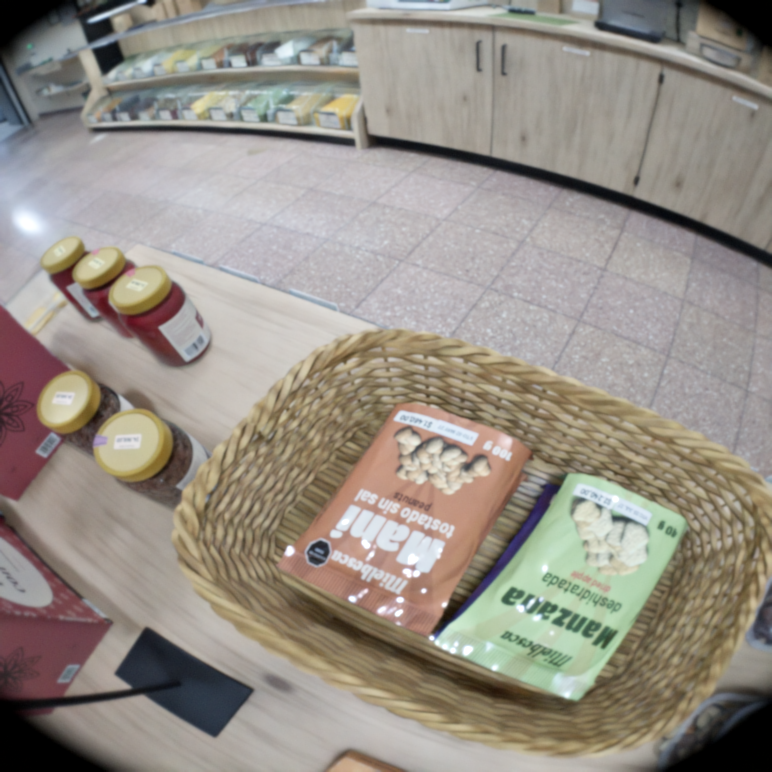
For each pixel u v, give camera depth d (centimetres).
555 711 22.9
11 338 33.2
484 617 25.7
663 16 101.5
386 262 166.7
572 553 26.5
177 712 26.8
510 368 31.2
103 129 304.7
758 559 21.7
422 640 30.7
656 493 32.5
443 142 195.8
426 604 27.0
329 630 28.4
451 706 21.2
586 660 22.8
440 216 180.6
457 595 32.5
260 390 45.6
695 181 144.6
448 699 22.3
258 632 22.4
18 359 34.7
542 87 144.8
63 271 45.5
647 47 103.4
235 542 31.4
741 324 140.1
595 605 24.4
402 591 27.3
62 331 53.5
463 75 156.2
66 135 329.1
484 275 159.7
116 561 36.0
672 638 24.6
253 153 228.8
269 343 48.9
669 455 29.3
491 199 185.9
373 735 26.2
